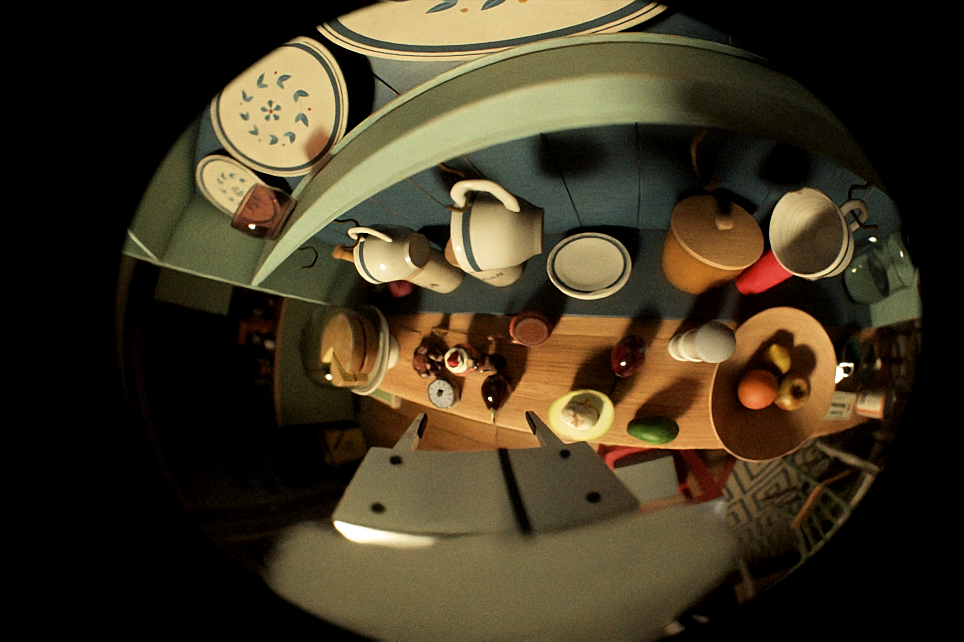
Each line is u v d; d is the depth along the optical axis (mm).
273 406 1173
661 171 214
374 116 108
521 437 1279
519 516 61
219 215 182
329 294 532
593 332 403
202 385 1913
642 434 293
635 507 63
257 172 154
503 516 62
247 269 299
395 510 57
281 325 1233
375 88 95
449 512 62
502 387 398
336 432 1639
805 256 98
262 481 1133
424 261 252
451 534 50
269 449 1806
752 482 620
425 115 55
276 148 115
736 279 285
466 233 151
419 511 60
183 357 1130
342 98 79
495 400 397
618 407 359
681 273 277
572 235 429
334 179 82
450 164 251
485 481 85
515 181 289
